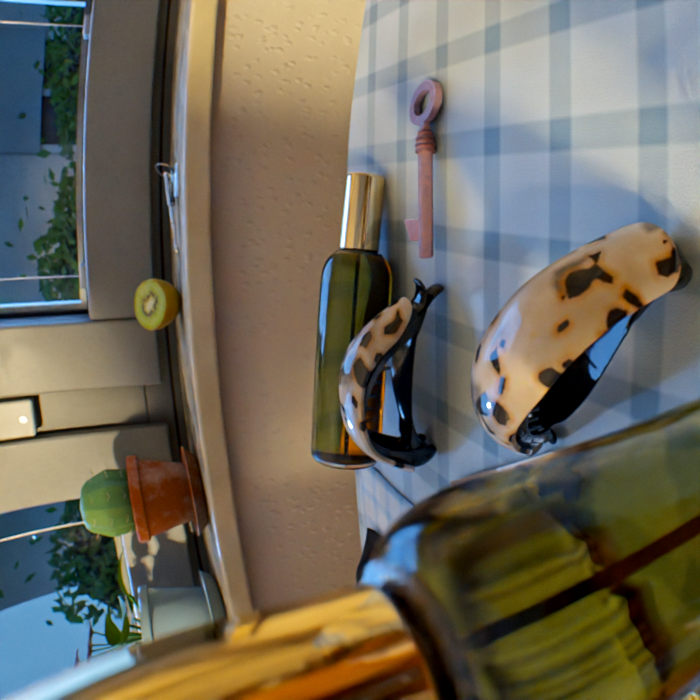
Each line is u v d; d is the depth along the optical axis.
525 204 0.221
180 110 0.453
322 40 0.504
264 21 0.473
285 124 0.489
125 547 0.515
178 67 0.492
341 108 0.518
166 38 0.551
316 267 0.510
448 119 0.267
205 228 0.431
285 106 0.489
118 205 0.518
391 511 0.331
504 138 0.232
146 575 0.525
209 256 0.434
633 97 0.176
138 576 0.520
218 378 0.439
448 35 0.266
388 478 0.338
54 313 0.512
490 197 0.240
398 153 0.311
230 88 0.460
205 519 0.462
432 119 0.274
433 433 0.287
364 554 0.348
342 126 0.519
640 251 0.147
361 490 0.378
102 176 0.508
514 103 0.226
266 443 0.485
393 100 0.315
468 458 0.260
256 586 0.475
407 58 0.301
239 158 0.468
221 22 0.452
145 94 0.529
